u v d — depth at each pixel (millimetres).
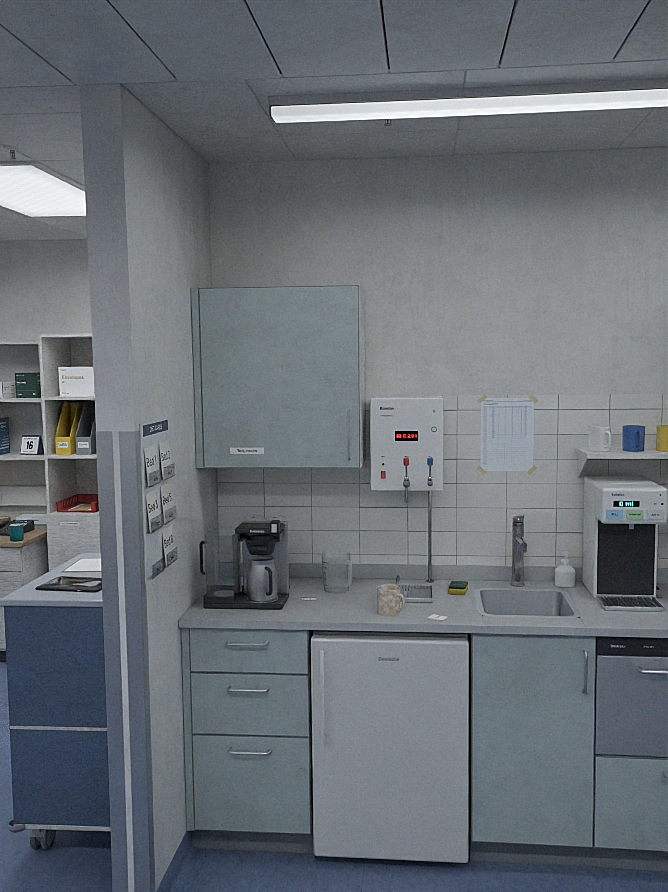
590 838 3017
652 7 1992
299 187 3447
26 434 5757
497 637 2969
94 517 5295
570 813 3014
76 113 2772
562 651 2953
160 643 2845
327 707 3028
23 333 5682
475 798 3041
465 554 3543
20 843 3289
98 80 2452
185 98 2618
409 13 1998
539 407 3449
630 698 2946
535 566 3515
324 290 3157
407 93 2561
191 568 3218
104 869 3111
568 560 3415
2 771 3863
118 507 2623
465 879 3024
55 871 3106
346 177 3426
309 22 2044
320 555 3601
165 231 2901
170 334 2954
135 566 2637
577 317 3401
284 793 3106
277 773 3100
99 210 2527
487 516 3517
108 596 2656
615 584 3232
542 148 3289
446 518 3534
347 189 3430
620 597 3223
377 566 3572
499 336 3438
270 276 3497
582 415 3436
